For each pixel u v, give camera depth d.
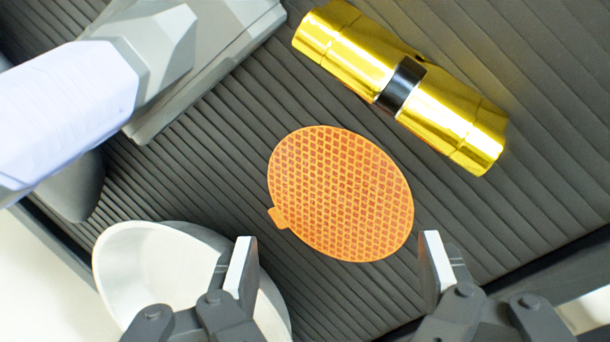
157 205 0.326
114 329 0.446
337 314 0.308
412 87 0.181
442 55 0.201
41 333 0.413
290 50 0.230
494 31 0.190
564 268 0.218
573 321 0.855
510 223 0.228
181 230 0.290
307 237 0.283
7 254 0.427
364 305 0.293
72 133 0.173
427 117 0.181
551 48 0.184
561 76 0.188
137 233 0.328
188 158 0.293
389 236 0.259
